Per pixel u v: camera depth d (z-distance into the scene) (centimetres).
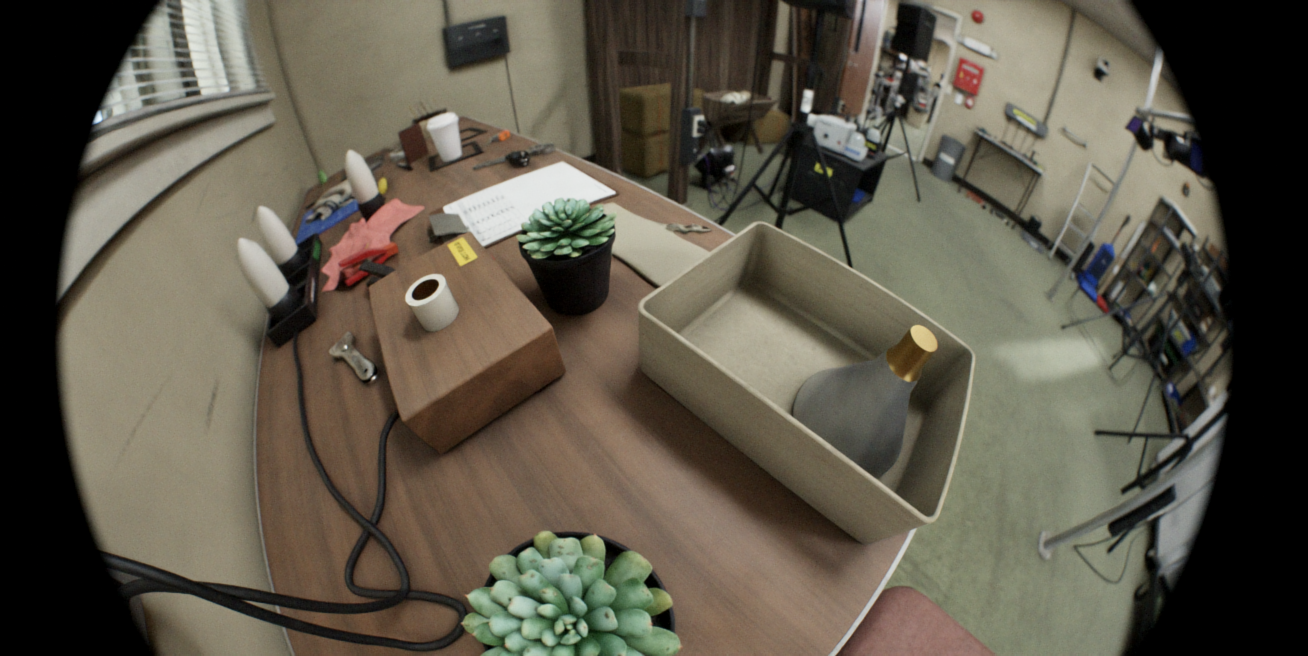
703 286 34.8
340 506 23.1
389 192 69.5
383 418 30.0
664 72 221.9
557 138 213.2
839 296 34.1
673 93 153.7
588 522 24.8
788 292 39.3
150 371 10.0
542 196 58.7
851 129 165.0
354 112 114.9
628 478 27.3
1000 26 135.8
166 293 14.5
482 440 29.2
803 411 28.2
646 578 16.1
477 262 34.6
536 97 183.2
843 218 192.5
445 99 146.8
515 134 89.5
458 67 139.1
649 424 30.6
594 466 28.0
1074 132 130.2
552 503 25.8
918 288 157.8
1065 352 122.6
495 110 171.7
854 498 19.8
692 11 114.0
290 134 79.4
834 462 19.6
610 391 32.9
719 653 17.7
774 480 26.8
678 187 193.1
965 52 192.7
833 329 36.9
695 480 27.1
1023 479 81.0
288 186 70.8
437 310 26.9
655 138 209.9
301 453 25.9
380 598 18.0
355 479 25.2
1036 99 152.8
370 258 47.4
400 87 124.6
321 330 38.5
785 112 365.2
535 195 59.1
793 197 214.1
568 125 211.9
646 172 223.1
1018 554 62.0
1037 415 98.7
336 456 26.5
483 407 28.0
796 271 36.7
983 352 126.8
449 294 28.0
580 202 35.9
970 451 94.8
